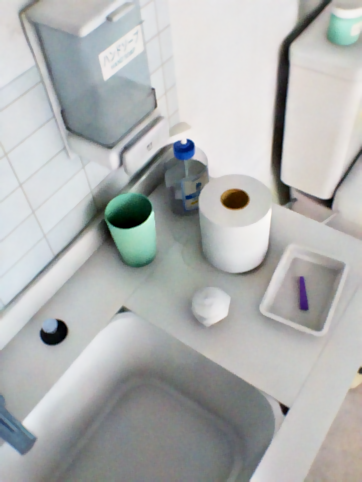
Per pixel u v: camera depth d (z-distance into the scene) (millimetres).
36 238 662
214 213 661
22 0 494
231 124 1036
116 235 690
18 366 663
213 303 646
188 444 700
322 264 718
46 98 573
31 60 534
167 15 698
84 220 736
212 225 658
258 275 722
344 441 1316
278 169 1442
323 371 622
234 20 865
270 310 679
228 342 658
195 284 721
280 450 567
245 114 1076
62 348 674
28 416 620
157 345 711
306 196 1349
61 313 710
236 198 700
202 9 768
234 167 1150
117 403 746
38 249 675
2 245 613
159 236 785
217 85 913
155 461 689
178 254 759
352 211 1244
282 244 754
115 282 736
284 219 785
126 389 759
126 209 734
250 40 949
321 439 571
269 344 651
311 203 1345
